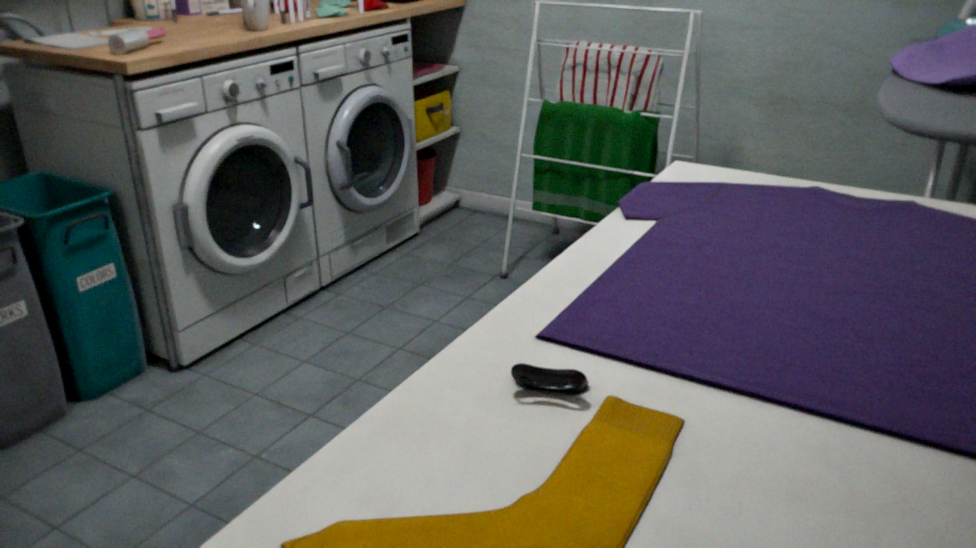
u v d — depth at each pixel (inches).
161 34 87.90
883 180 106.53
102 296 86.27
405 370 93.65
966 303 39.64
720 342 36.29
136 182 84.00
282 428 83.50
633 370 34.52
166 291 89.65
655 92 105.35
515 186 113.11
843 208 51.73
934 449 29.50
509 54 127.54
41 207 91.61
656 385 33.45
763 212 51.16
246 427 83.70
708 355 35.27
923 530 25.74
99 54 81.87
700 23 98.65
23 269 78.37
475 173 139.19
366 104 109.34
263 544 25.33
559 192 112.56
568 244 127.34
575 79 109.95
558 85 112.13
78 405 87.48
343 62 105.98
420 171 133.13
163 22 102.86
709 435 30.33
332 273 113.28
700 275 42.71
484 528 25.67
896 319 38.18
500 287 113.42
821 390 32.73
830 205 52.25
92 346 86.48
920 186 104.54
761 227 48.85
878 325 37.65
